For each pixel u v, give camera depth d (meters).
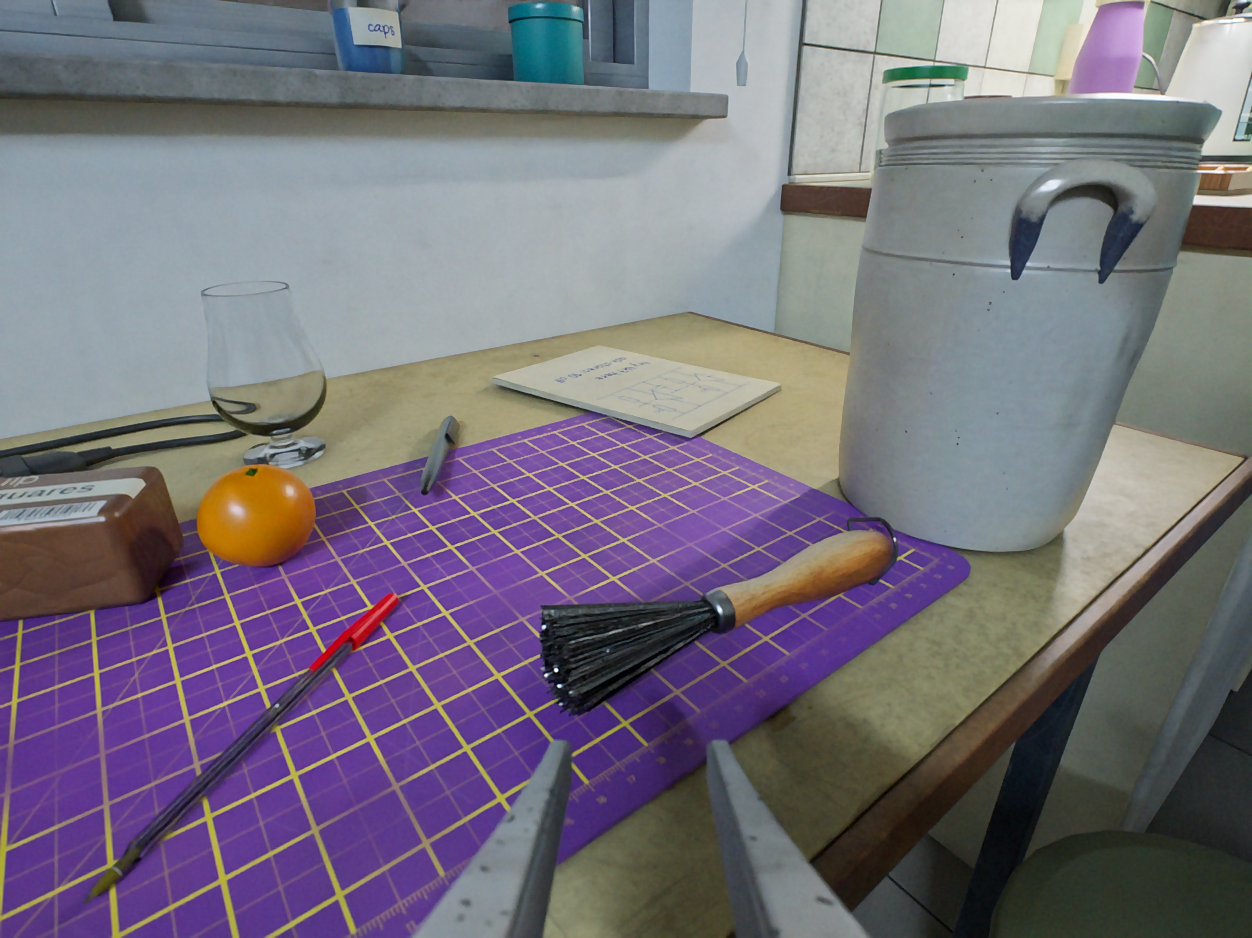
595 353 0.675
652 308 0.843
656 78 0.807
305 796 0.219
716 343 0.735
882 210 0.332
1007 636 0.295
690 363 0.667
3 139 0.449
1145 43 1.417
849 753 0.238
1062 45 1.215
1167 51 1.497
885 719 0.252
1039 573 0.338
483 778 0.225
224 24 0.587
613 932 0.184
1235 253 0.573
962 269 0.299
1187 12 1.495
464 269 0.676
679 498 0.404
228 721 0.248
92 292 0.504
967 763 0.239
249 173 0.539
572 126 0.696
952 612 0.310
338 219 0.590
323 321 0.610
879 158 0.845
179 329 0.545
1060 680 0.288
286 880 0.194
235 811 0.214
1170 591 0.678
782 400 0.569
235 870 0.197
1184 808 1.056
